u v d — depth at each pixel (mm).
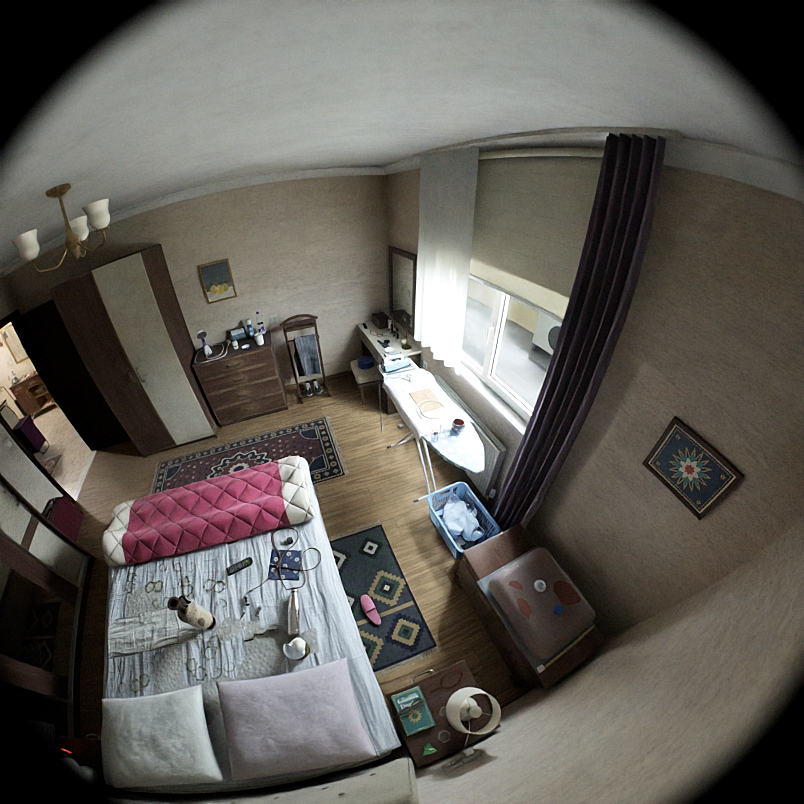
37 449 2600
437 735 892
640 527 1141
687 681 387
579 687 887
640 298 929
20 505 1159
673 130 449
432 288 2507
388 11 238
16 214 510
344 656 1164
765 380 551
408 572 2052
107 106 279
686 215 635
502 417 2074
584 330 1114
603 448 1301
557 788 319
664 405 949
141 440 2669
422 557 2144
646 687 514
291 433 3185
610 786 236
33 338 1781
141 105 350
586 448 1408
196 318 2782
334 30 284
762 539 581
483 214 1593
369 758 770
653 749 260
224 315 2912
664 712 348
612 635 1319
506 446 2111
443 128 1045
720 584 702
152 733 633
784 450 511
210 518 1591
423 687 1070
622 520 1244
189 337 2808
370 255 3181
